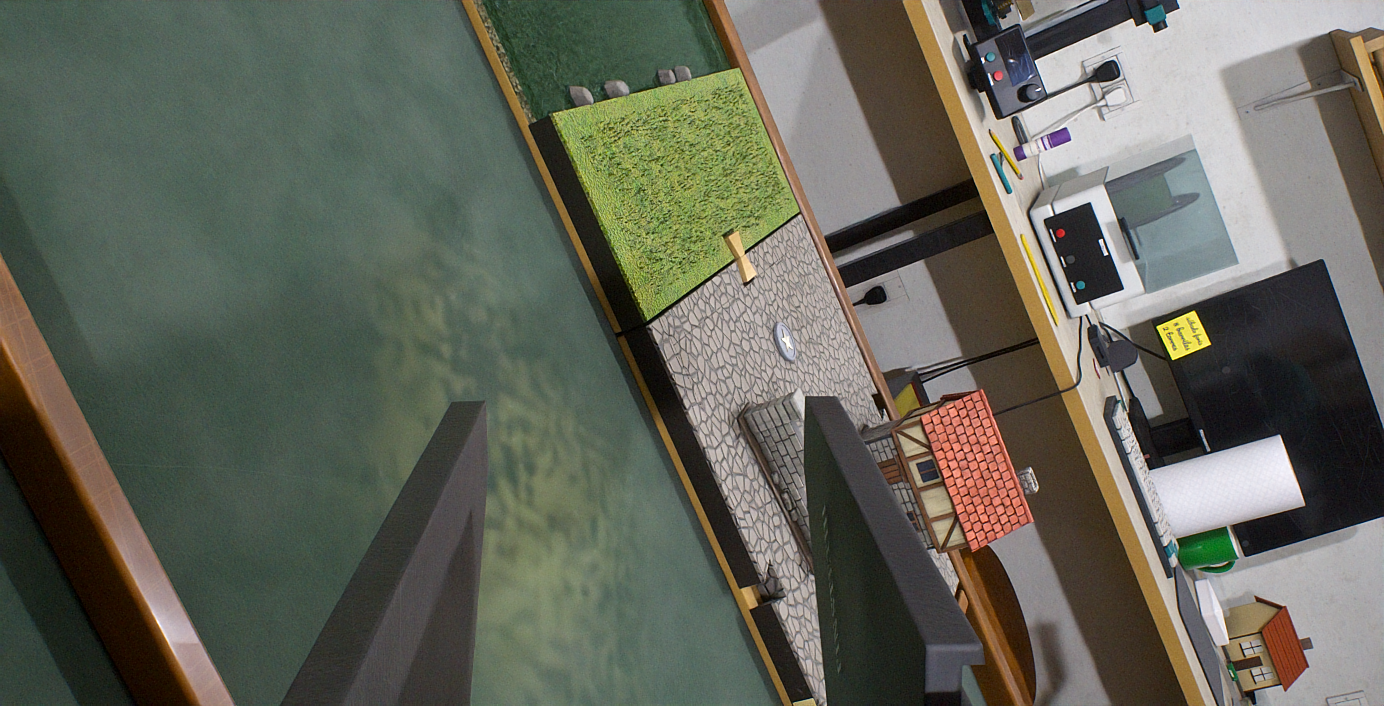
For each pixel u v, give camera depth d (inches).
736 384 25.80
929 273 97.14
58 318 12.72
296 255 16.27
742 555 23.83
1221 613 89.04
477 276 19.89
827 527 5.75
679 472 23.77
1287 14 84.00
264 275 15.62
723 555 23.99
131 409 13.16
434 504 4.92
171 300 14.15
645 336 23.15
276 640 13.87
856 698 5.02
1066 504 98.98
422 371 17.80
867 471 5.32
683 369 23.75
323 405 15.78
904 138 94.74
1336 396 84.73
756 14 95.71
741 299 27.66
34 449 11.45
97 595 11.74
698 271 26.01
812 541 6.29
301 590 14.44
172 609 11.87
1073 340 76.24
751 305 28.09
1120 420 77.25
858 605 4.94
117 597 11.65
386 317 17.49
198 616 13.05
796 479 25.61
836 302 33.87
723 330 26.15
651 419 23.58
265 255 15.75
